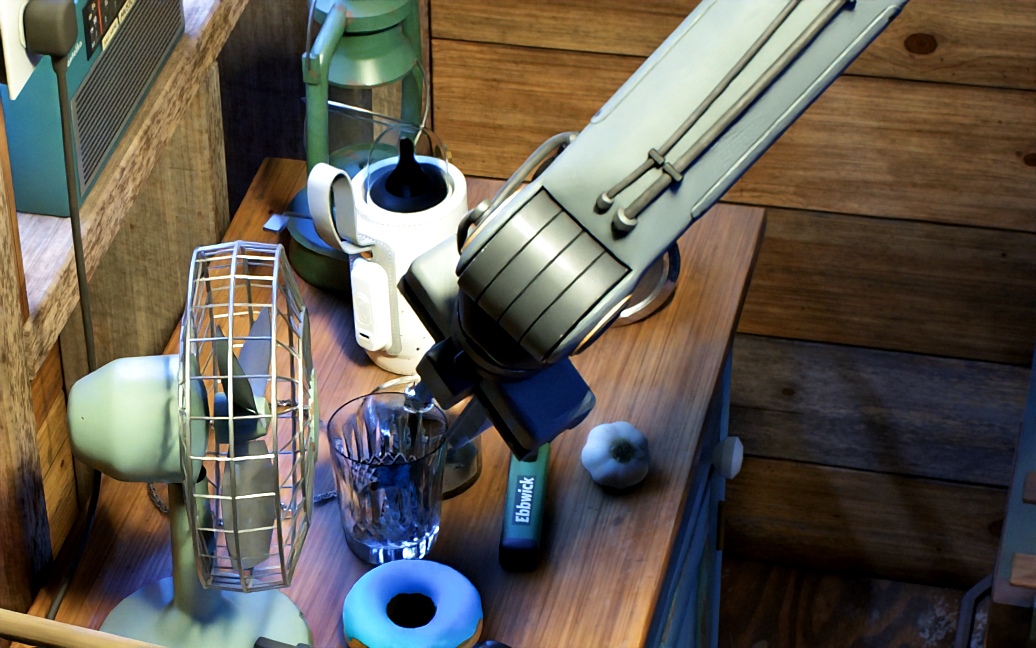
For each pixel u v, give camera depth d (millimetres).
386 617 2056
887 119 3026
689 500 2368
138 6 2235
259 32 2876
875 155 3056
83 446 1938
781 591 3385
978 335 3151
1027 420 2894
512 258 1629
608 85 3098
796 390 3263
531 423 1754
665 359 2305
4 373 2040
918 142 3032
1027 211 3044
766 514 3379
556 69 3105
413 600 2088
